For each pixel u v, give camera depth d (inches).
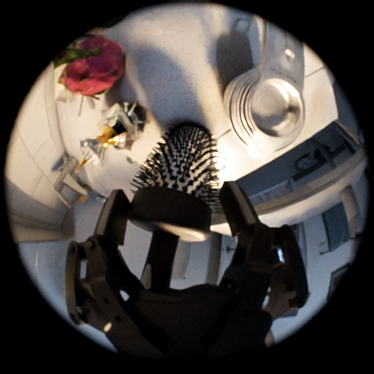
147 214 2.07
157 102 4.36
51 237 5.19
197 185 3.13
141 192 2.54
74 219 14.30
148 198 2.31
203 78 3.10
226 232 23.72
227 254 30.25
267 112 2.52
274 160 39.21
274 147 3.06
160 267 2.11
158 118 5.17
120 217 2.38
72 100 2.98
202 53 2.00
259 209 14.08
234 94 2.15
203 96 3.87
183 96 4.01
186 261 24.27
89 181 14.61
